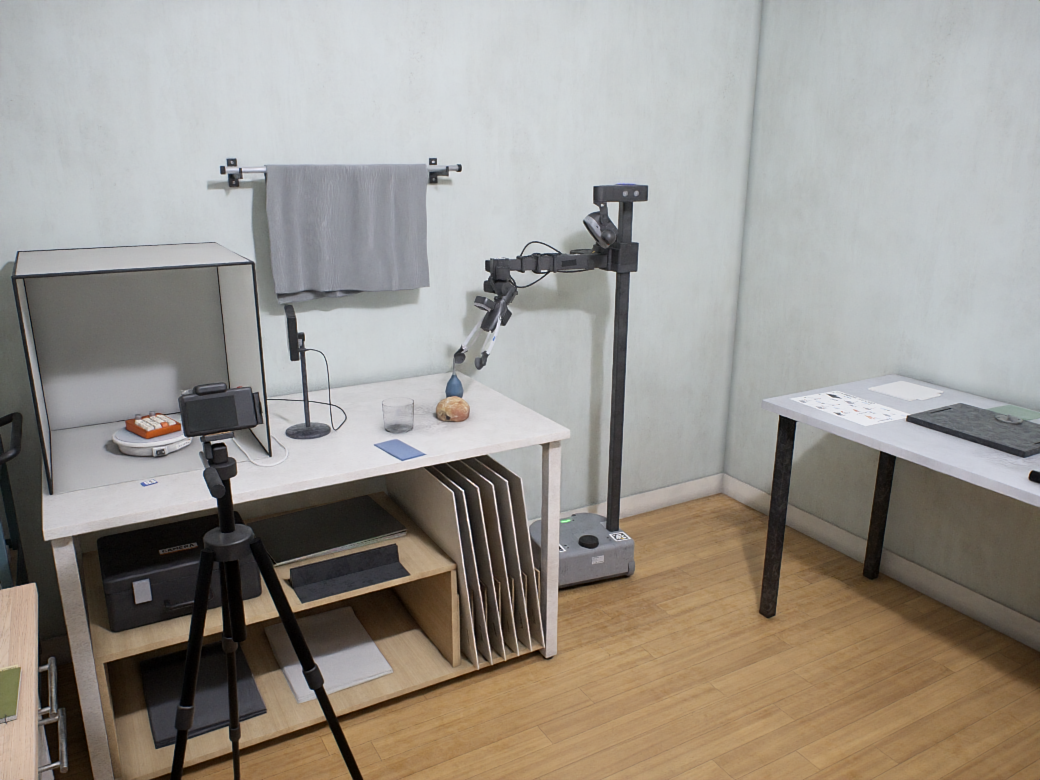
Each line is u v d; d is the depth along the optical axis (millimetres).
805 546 3240
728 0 3083
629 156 3042
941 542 2814
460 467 2398
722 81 3166
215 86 2295
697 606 2810
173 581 1981
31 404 2269
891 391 2640
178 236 2346
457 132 2684
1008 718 2258
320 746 2145
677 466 3579
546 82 2797
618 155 3017
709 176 3254
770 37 3152
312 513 2556
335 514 2549
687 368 3460
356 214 2457
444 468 2389
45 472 1971
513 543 2322
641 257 3189
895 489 2945
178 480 1925
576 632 2656
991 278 2536
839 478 3159
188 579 1998
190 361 2388
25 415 2269
